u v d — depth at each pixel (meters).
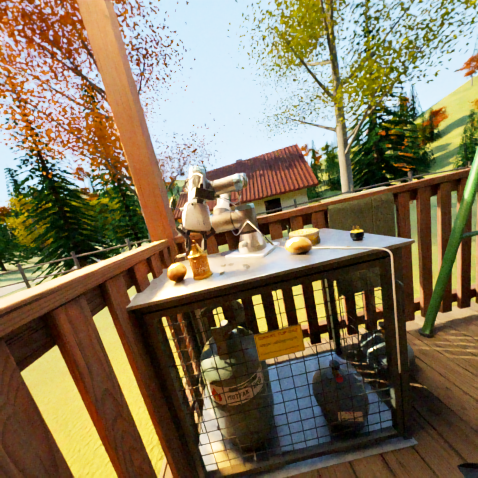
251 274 0.516
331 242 0.652
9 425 0.222
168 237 0.926
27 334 0.276
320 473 0.625
